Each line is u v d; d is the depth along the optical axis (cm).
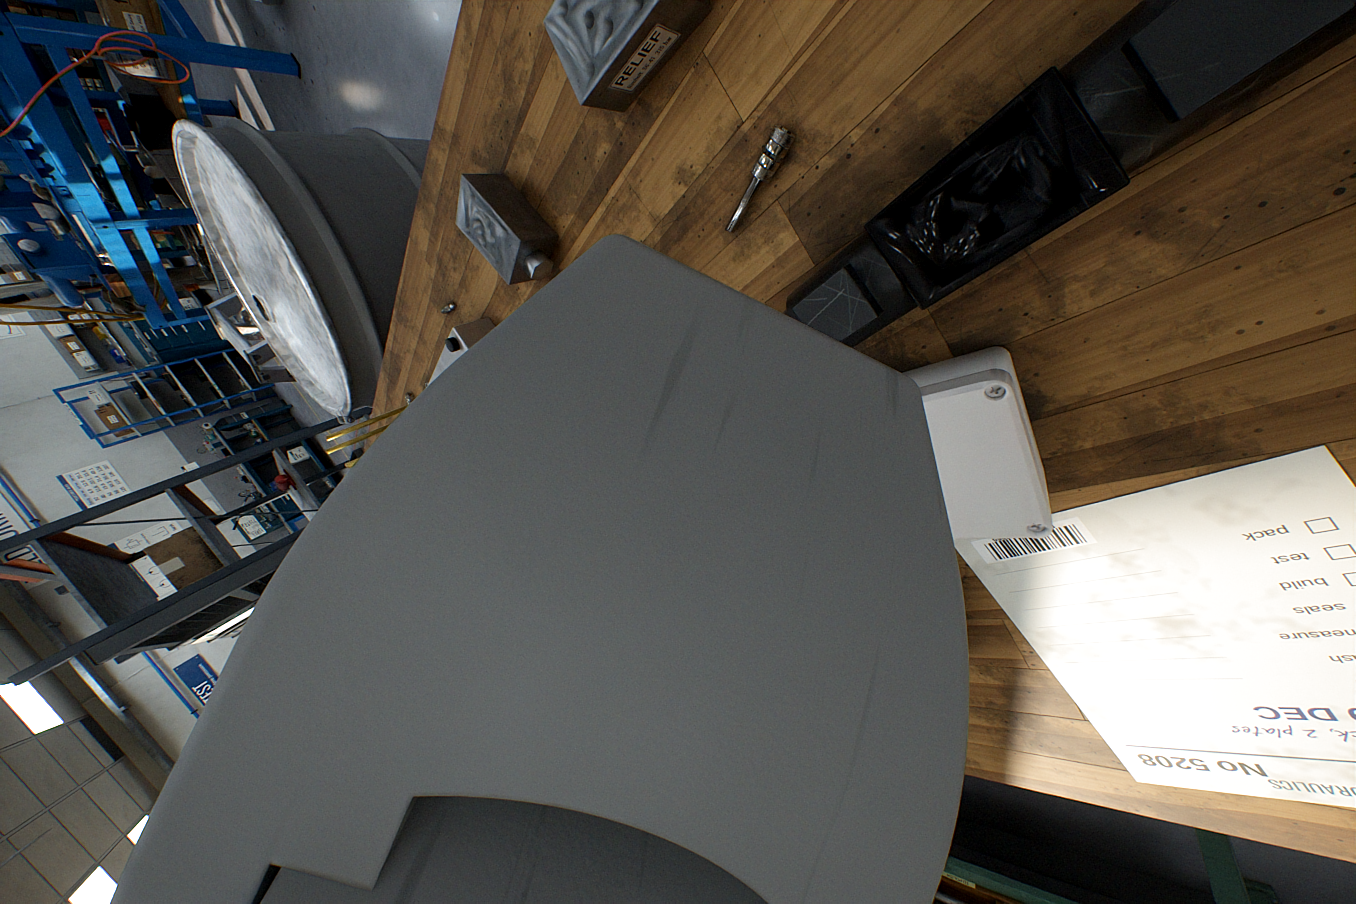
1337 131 12.8
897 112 18.7
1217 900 85.8
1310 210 13.8
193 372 572.0
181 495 169.8
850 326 18.8
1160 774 25.7
